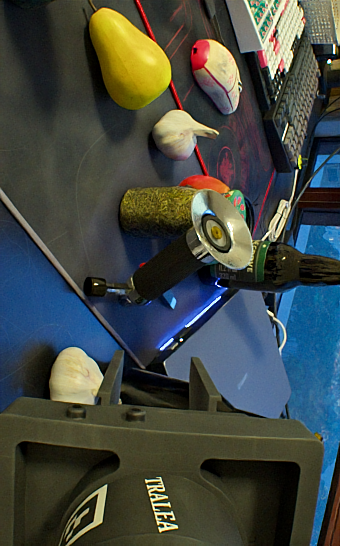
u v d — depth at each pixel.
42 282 0.365
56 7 0.344
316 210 1.325
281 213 0.923
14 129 0.322
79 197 0.394
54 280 0.377
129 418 0.125
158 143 0.475
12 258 0.335
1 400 0.332
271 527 0.136
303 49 0.931
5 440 0.117
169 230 0.418
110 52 0.369
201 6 0.562
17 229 0.337
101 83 0.406
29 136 0.336
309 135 1.168
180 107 0.532
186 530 0.093
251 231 0.749
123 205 0.439
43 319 0.369
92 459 0.132
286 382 0.755
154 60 0.373
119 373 0.196
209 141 0.610
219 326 0.603
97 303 0.427
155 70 0.374
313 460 0.124
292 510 0.125
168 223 0.414
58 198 0.370
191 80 0.552
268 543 0.136
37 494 0.131
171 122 0.467
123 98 0.387
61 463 0.131
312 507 0.123
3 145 0.314
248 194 0.758
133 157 0.462
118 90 0.382
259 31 0.660
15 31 0.311
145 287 0.411
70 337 0.400
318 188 1.363
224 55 0.552
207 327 0.576
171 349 0.515
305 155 1.140
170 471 0.120
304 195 1.362
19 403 0.128
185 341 0.529
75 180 0.387
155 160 0.500
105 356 0.448
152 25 0.465
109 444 0.119
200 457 0.121
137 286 0.417
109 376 0.168
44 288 0.367
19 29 0.314
